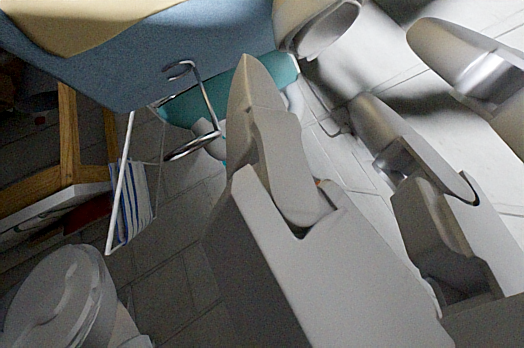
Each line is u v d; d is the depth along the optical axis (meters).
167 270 1.021
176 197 1.173
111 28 0.186
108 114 1.305
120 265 1.027
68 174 0.775
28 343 0.147
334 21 0.251
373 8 0.427
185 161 1.263
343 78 0.572
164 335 0.916
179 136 1.335
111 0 0.164
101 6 0.164
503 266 0.073
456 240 0.079
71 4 0.153
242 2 0.246
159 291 0.984
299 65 0.763
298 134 0.061
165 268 1.025
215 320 0.941
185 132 1.348
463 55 0.092
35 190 0.750
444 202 0.088
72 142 0.840
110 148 1.207
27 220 0.690
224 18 0.256
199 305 0.964
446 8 0.319
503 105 0.083
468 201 0.090
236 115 0.070
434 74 0.363
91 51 0.201
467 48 0.092
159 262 1.035
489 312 0.056
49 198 0.707
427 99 0.387
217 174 1.234
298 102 0.427
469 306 0.070
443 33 0.101
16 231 0.677
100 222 1.110
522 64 0.079
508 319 0.052
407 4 0.367
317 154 0.851
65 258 0.180
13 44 0.159
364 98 0.135
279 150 0.055
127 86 0.284
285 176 0.050
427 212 0.087
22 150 1.278
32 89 1.010
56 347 0.146
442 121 0.376
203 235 0.055
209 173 1.233
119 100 0.306
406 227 0.092
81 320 0.156
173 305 0.962
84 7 0.159
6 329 0.150
